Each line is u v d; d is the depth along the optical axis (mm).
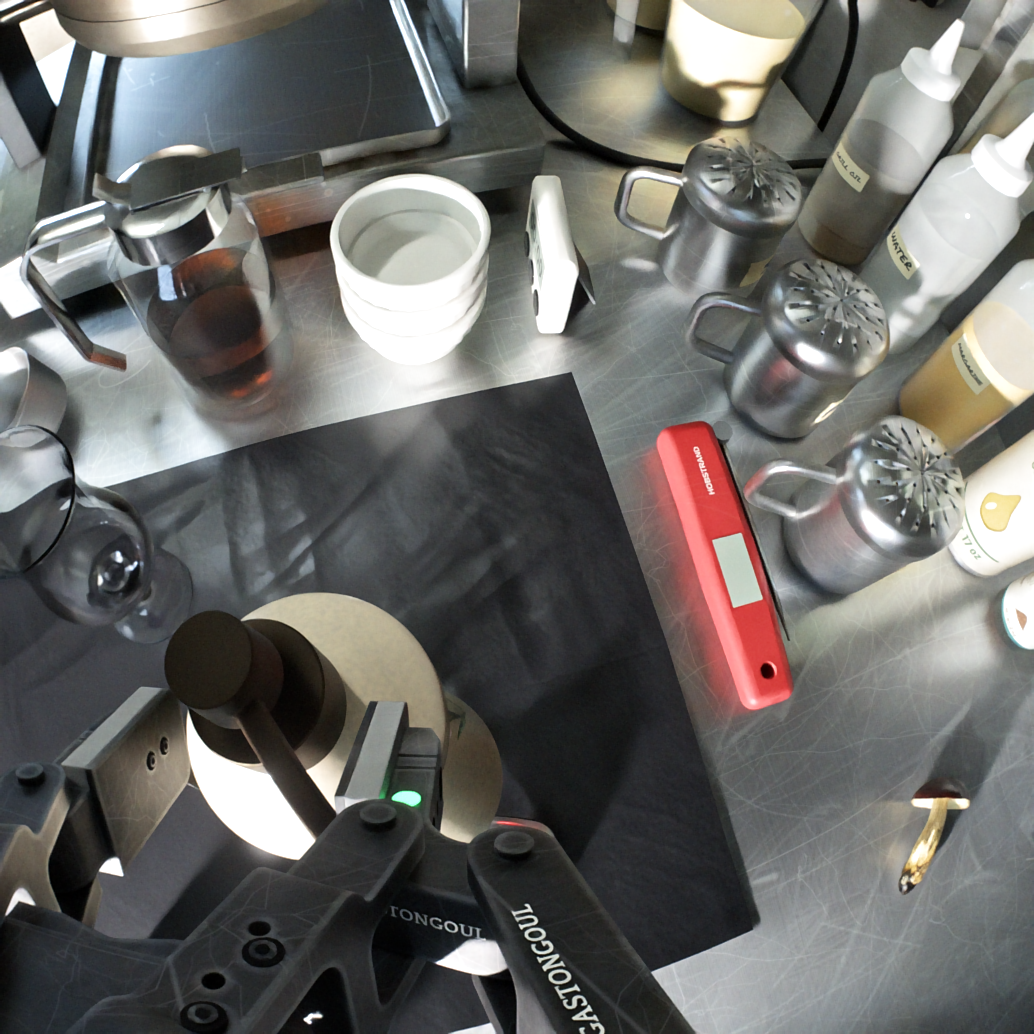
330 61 423
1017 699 364
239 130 395
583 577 370
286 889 70
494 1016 79
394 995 82
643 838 328
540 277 387
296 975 58
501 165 417
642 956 307
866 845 332
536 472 387
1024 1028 289
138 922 292
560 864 84
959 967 307
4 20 275
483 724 267
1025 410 475
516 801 331
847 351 326
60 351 394
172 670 120
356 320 367
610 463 394
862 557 326
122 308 406
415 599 360
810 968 308
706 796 337
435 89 402
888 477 302
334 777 150
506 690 348
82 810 97
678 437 383
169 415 384
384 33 437
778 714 354
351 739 152
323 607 176
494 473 386
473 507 378
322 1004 70
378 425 390
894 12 451
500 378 406
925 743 353
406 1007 291
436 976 298
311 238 431
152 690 131
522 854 84
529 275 418
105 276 389
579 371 411
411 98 412
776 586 377
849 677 363
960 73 416
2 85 305
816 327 327
